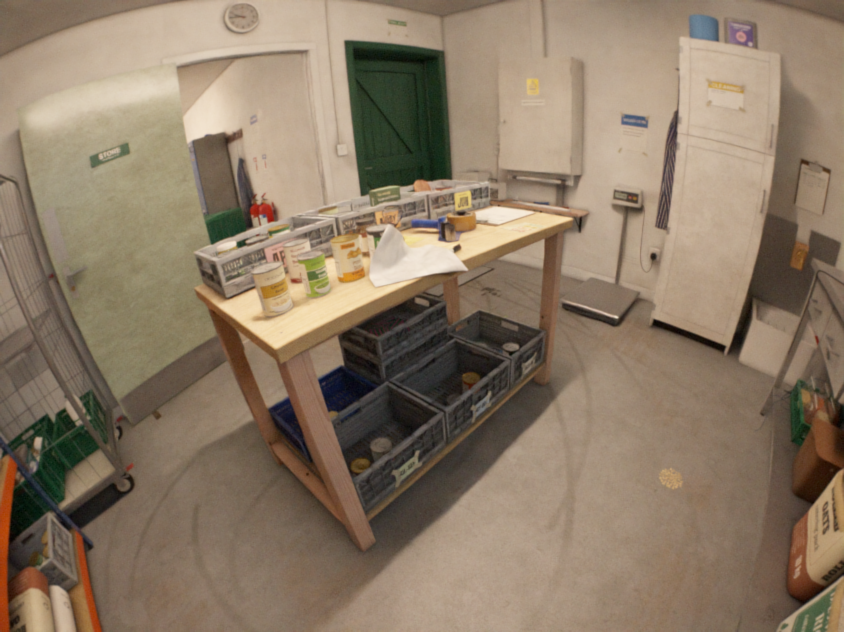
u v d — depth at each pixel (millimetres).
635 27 1562
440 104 2891
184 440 1711
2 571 430
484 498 1389
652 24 1472
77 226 1178
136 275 1589
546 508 1328
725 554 1045
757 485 1252
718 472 1348
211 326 2143
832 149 1138
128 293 1578
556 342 2252
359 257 893
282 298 771
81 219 1184
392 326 1668
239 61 2421
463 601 1065
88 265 1310
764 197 1376
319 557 1205
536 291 2884
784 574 754
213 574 1118
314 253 820
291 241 926
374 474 1140
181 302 1903
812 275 1656
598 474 1431
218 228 3153
